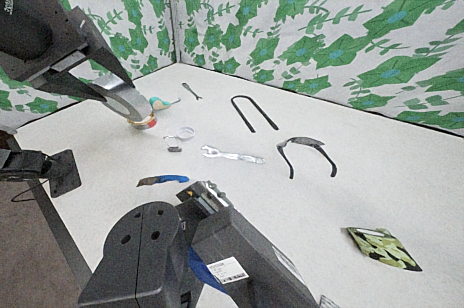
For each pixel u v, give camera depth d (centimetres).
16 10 8.1
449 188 28.3
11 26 8.2
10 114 43.0
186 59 74.5
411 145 35.6
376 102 41.6
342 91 45.2
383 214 25.7
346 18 32.5
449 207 26.1
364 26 31.9
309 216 25.9
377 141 36.9
